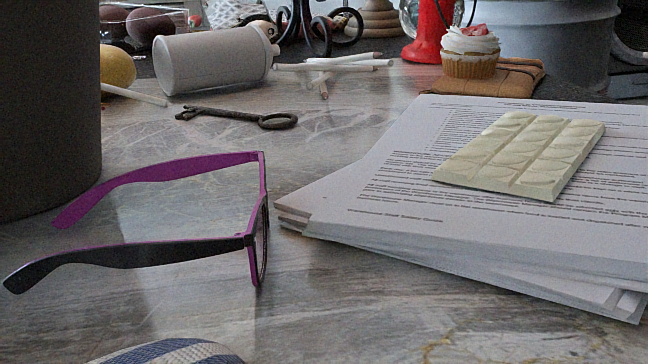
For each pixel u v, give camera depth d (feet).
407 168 1.468
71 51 1.465
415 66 2.816
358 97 2.365
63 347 1.017
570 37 6.679
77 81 1.501
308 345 0.998
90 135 1.586
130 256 1.072
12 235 1.395
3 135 1.377
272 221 1.414
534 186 1.274
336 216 1.244
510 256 1.120
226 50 2.451
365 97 2.362
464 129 1.719
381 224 1.205
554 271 1.089
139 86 2.641
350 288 1.147
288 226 1.362
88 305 1.126
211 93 2.494
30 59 1.374
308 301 1.113
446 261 1.170
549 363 0.941
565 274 1.079
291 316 1.072
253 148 1.873
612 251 1.082
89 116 1.571
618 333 1.002
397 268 1.207
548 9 6.543
